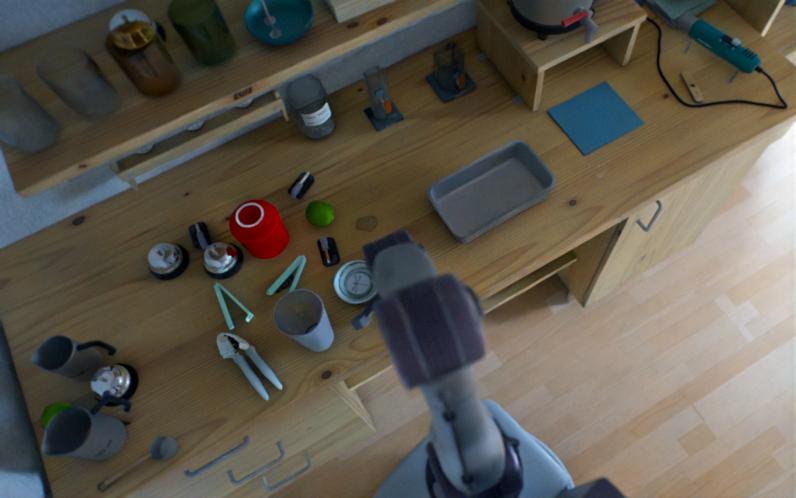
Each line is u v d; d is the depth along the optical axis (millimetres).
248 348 1116
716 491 1849
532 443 862
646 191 1258
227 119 1207
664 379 1997
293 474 1587
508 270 1192
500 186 1271
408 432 1949
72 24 952
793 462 1878
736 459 1886
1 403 1069
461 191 1268
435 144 1323
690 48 1415
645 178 1271
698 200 1648
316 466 1810
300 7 940
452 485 694
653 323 2078
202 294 1189
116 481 1047
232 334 1137
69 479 1050
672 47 1418
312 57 910
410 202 1263
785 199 2266
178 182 1300
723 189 1699
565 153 1303
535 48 1232
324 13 947
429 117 1354
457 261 1203
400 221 1245
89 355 1095
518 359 2039
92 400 1107
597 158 1295
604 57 1412
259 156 1323
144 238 1245
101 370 1086
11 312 1185
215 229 1250
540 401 1978
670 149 1300
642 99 1358
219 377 1119
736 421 1934
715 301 2105
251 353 1112
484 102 1367
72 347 1120
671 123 1328
